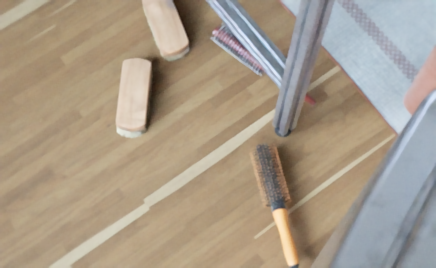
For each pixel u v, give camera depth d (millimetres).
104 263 1389
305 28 1093
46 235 1406
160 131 1490
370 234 519
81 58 1548
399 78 1541
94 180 1449
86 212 1425
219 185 1451
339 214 1434
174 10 1540
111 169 1458
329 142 1489
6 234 1405
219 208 1433
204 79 1536
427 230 426
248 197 1443
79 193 1439
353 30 1581
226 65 1549
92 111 1503
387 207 526
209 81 1534
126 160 1466
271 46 1322
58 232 1409
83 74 1534
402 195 530
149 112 1505
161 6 1544
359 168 1470
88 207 1429
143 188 1445
